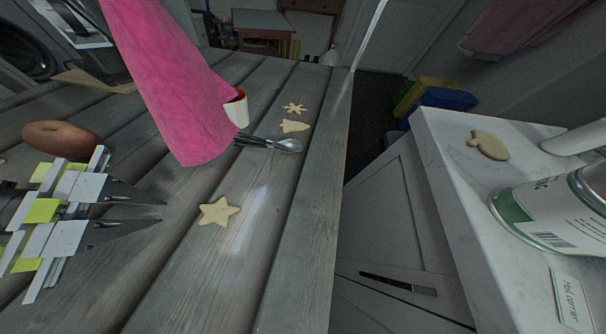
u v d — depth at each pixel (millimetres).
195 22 1870
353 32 2219
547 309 139
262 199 286
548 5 900
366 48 2368
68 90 434
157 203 219
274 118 430
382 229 374
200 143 263
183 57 189
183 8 1630
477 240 174
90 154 299
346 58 2525
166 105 207
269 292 209
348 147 1514
